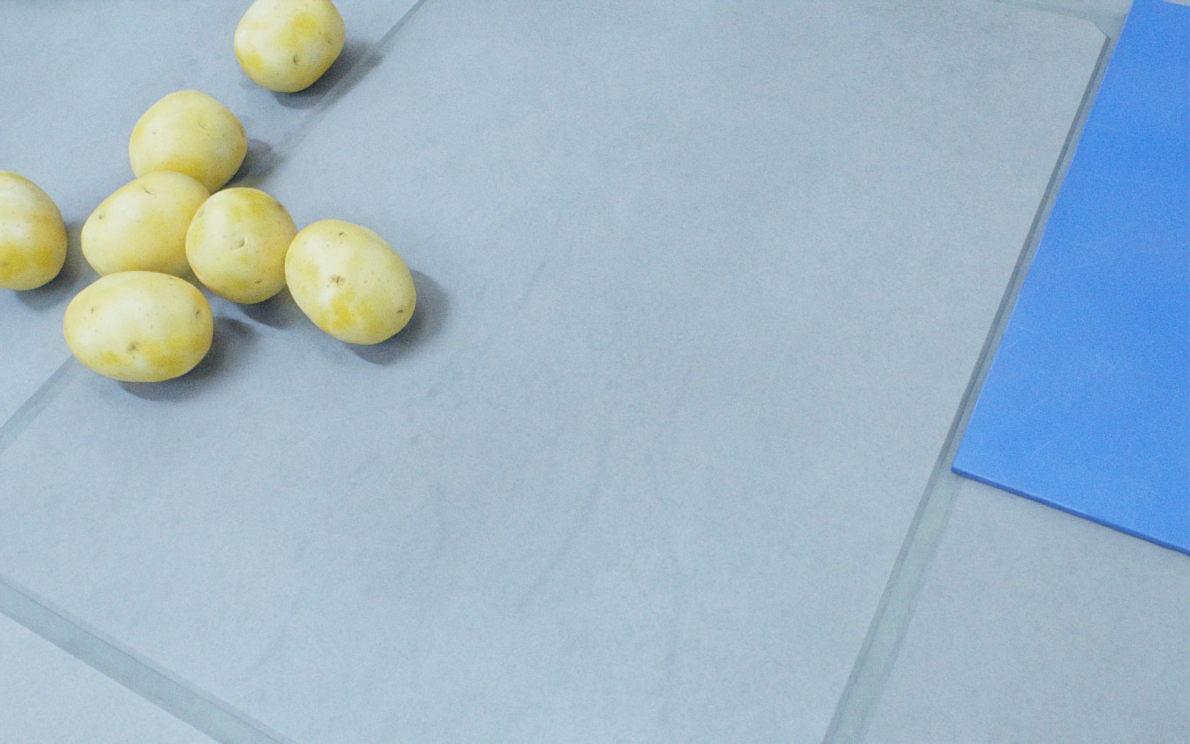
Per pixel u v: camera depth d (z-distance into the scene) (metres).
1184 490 0.453
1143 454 0.466
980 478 0.469
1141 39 0.631
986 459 0.472
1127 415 0.478
